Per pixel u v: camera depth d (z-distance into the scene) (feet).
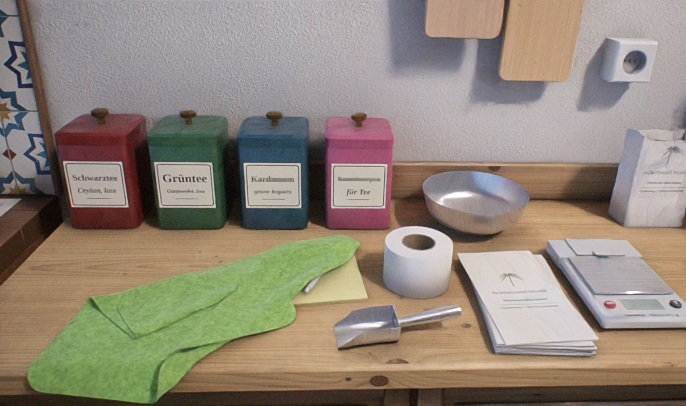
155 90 3.006
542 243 2.830
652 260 2.706
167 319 2.115
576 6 2.813
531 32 2.857
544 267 2.528
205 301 2.233
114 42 2.897
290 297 2.269
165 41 2.909
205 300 2.240
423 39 2.978
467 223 2.708
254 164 2.723
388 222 2.911
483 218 2.671
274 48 2.954
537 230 2.962
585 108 3.180
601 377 2.031
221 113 3.076
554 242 2.695
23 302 2.240
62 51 2.901
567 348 2.022
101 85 2.980
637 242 2.872
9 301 2.244
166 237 2.769
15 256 2.772
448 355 2.025
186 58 2.949
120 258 2.573
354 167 2.758
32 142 3.046
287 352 2.013
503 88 3.108
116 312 2.173
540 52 2.903
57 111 3.022
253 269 2.451
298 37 2.938
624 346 2.102
